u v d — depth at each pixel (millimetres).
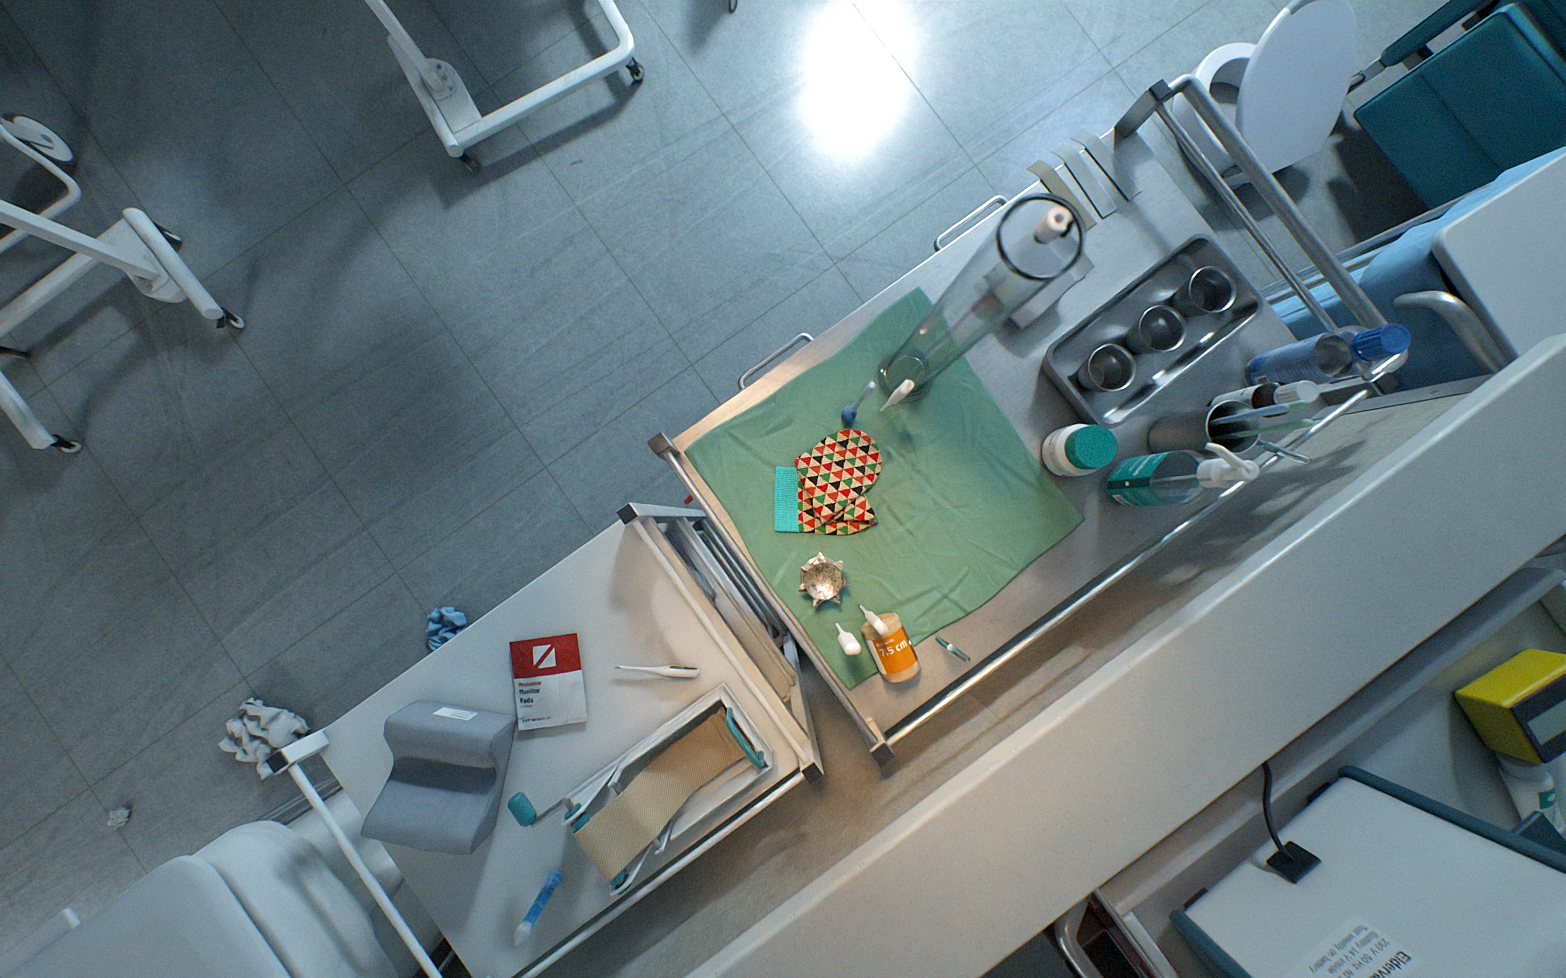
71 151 1540
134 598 1503
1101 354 611
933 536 623
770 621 1343
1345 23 1335
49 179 1550
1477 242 658
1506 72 1197
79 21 1570
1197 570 634
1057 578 624
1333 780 587
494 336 1540
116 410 1524
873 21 1585
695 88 1574
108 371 1528
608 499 1523
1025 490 626
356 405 1529
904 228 1560
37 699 1490
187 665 1496
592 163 1562
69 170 1551
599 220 1556
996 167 1570
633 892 819
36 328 1532
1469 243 658
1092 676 542
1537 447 532
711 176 1563
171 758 1486
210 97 1563
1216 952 508
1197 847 554
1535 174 662
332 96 1565
